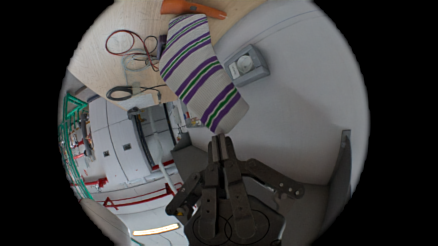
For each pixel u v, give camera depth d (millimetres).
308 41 55
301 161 142
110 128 885
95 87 132
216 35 223
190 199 65
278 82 161
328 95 67
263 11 82
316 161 104
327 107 76
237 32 183
